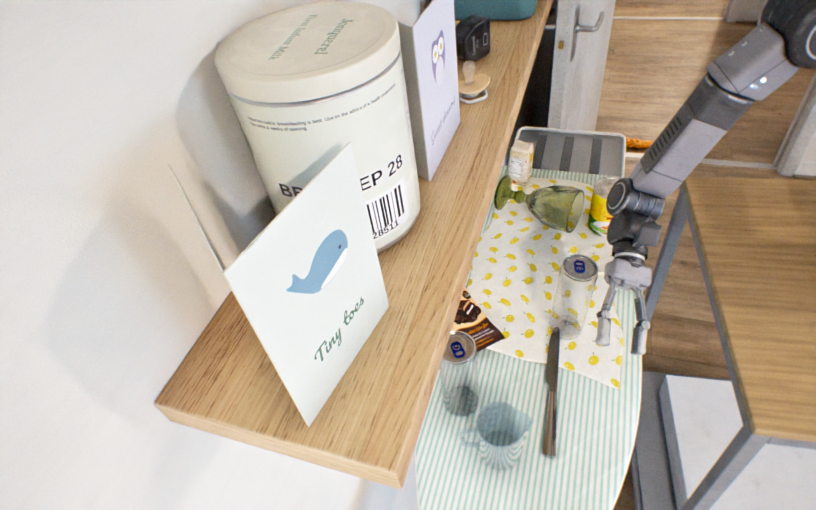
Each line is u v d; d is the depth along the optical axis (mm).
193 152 360
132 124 309
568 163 1289
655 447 1461
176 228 355
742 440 766
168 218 346
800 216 996
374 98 340
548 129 1392
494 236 1104
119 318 319
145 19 307
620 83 3132
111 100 293
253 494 501
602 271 1002
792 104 2777
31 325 266
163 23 320
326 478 671
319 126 334
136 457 349
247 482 488
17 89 244
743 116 2753
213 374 366
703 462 1323
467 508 730
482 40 638
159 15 317
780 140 2577
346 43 339
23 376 266
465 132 543
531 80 2305
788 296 873
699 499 926
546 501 725
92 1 274
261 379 358
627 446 765
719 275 921
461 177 490
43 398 278
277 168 366
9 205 248
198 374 367
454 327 922
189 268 372
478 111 569
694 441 1362
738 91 583
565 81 1510
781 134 2609
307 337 299
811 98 2161
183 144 350
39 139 257
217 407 346
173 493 390
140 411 346
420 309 385
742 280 907
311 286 289
